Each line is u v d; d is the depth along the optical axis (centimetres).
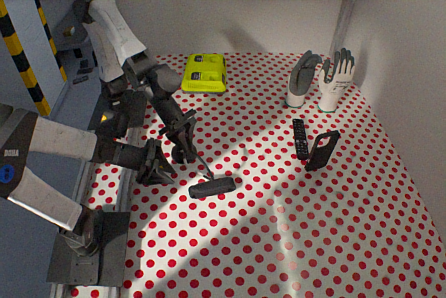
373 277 61.6
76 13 67.2
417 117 77.6
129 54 64.1
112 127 60.6
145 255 66.3
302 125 94.4
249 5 112.0
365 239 68.6
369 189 79.2
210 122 97.5
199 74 108.7
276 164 85.6
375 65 98.5
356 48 111.1
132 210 74.6
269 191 79.2
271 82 113.8
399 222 71.4
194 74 108.7
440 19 62.0
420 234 68.5
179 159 84.5
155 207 75.4
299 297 59.5
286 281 62.2
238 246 68.3
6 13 139.6
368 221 72.1
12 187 33.5
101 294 59.2
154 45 124.0
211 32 121.1
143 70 65.6
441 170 67.9
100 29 71.6
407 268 62.3
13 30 149.1
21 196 37.4
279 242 68.9
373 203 75.9
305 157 85.4
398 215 73.0
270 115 100.3
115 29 63.1
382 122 97.5
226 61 124.1
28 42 168.8
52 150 42.9
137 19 113.4
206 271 64.0
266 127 96.2
